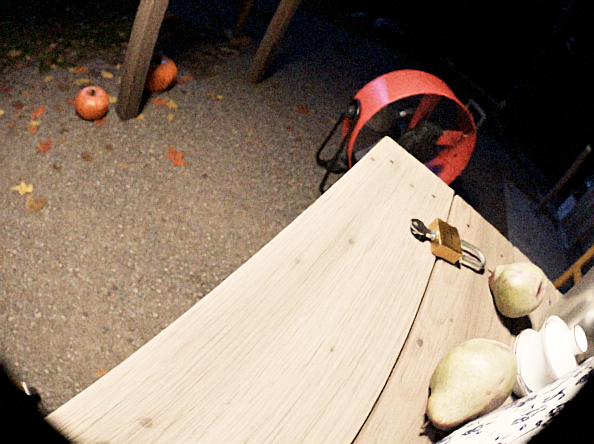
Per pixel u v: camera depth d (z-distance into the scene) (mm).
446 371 187
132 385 135
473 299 320
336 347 216
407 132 1526
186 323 184
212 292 211
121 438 104
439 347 249
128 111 1409
